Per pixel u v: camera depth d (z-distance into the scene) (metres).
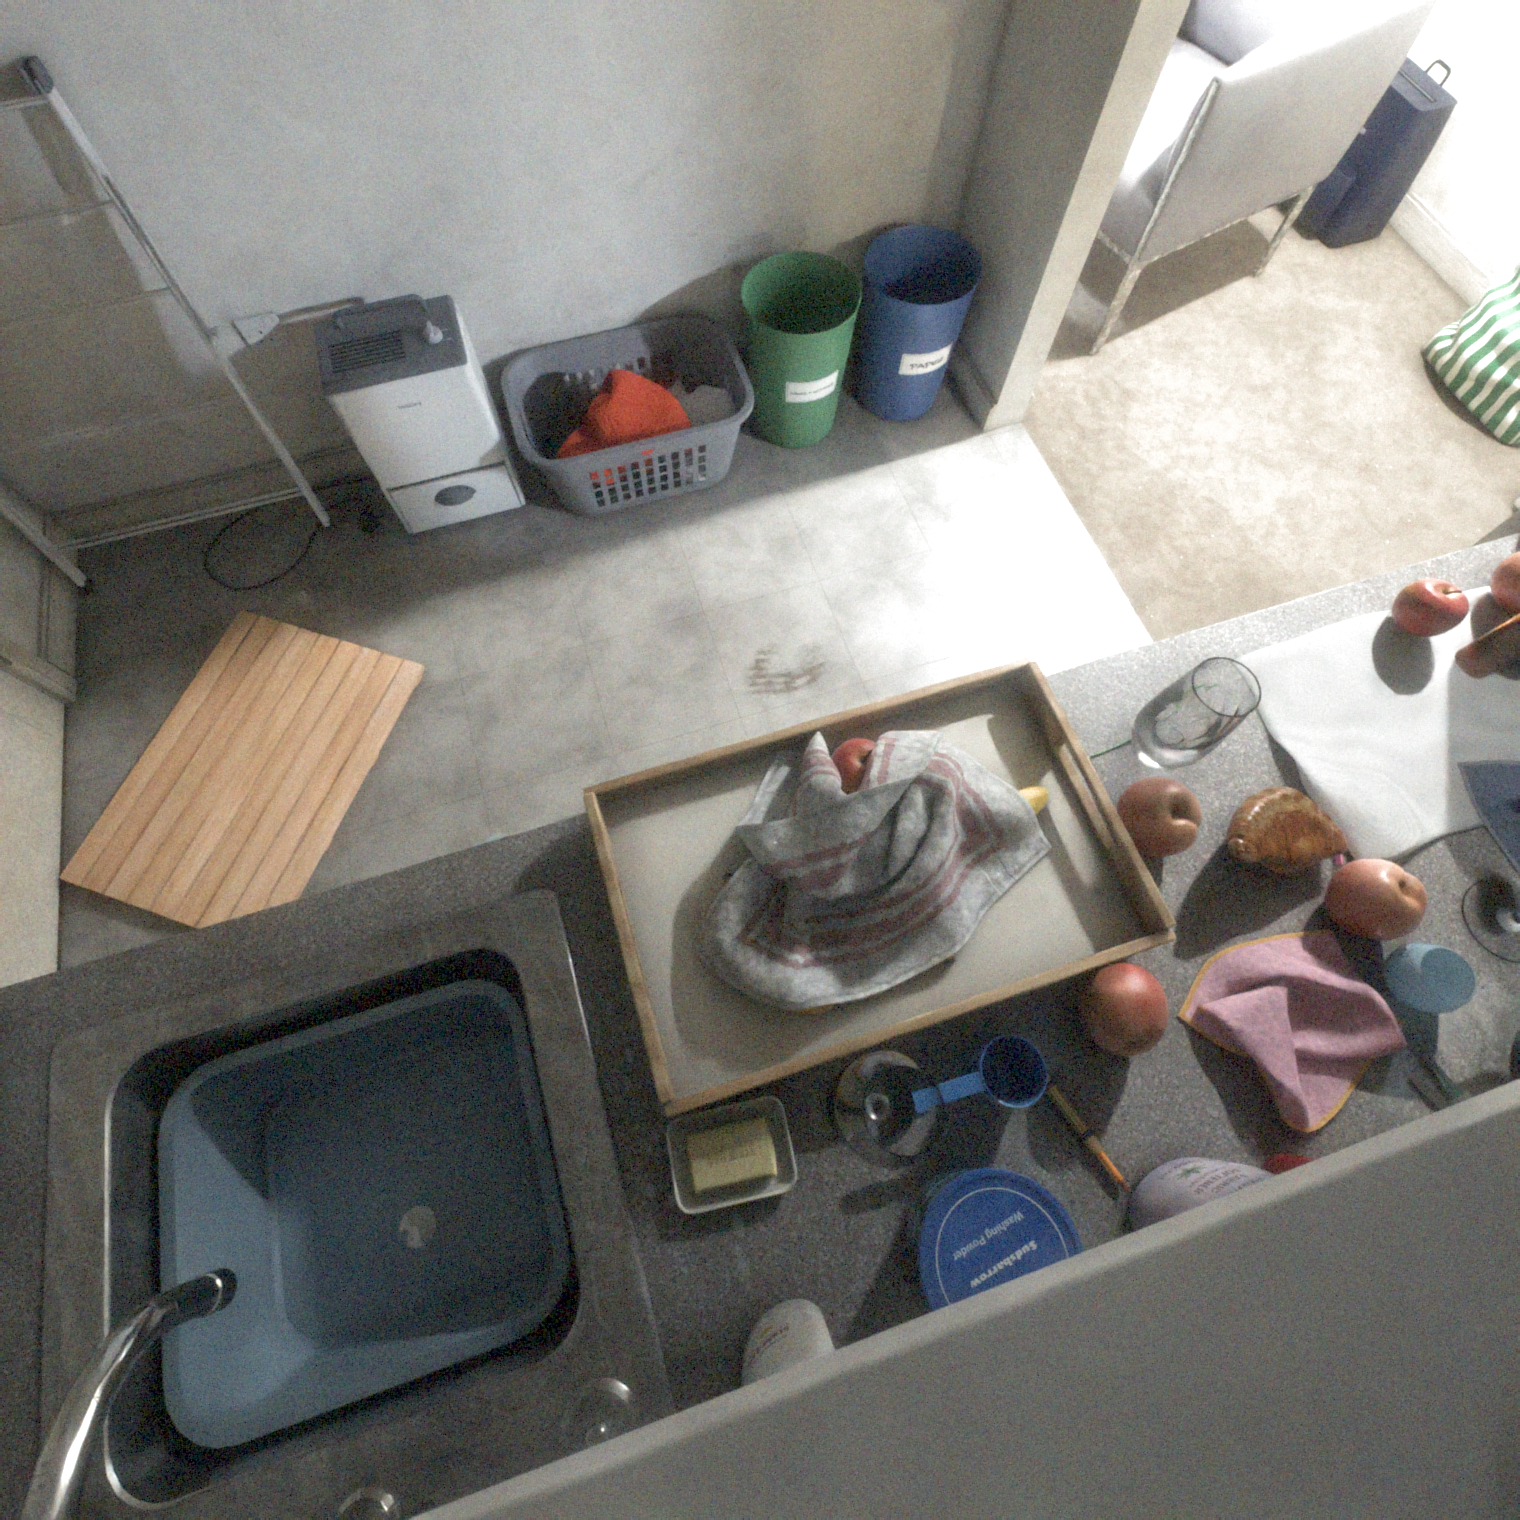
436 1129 0.916
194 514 1.993
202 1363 0.743
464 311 1.921
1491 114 2.300
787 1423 0.195
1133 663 0.958
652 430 1.984
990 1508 0.189
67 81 1.352
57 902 1.729
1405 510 2.161
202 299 1.717
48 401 1.805
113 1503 0.646
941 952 0.775
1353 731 0.921
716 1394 0.676
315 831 1.766
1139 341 2.418
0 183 1.442
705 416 2.071
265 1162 0.898
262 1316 0.825
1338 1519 0.188
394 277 1.801
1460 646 0.965
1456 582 1.003
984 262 2.059
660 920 0.808
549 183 1.728
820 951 0.789
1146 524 2.145
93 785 1.852
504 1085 0.934
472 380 1.775
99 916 1.730
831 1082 0.773
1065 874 0.826
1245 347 2.407
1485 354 2.161
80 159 1.447
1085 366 2.378
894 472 2.218
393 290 1.825
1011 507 2.169
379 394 1.731
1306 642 0.967
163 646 2.000
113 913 1.733
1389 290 2.504
